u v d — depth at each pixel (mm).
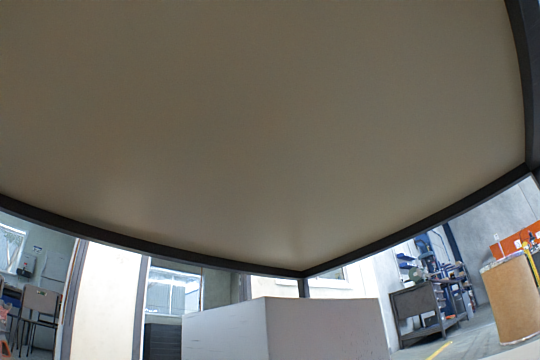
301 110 436
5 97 313
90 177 536
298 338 319
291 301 348
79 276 1206
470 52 330
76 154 467
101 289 1269
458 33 304
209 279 5866
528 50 266
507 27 277
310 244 983
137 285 1437
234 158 529
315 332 345
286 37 323
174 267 5436
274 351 285
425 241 5272
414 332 3076
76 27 261
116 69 330
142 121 422
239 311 352
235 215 735
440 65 358
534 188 6637
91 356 1021
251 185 615
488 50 321
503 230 7313
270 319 309
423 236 5359
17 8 205
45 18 234
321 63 360
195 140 476
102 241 747
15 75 288
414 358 1999
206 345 389
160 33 298
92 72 325
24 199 588
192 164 533
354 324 411
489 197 715
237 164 546
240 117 440
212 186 606
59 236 4004
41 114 366
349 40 329
